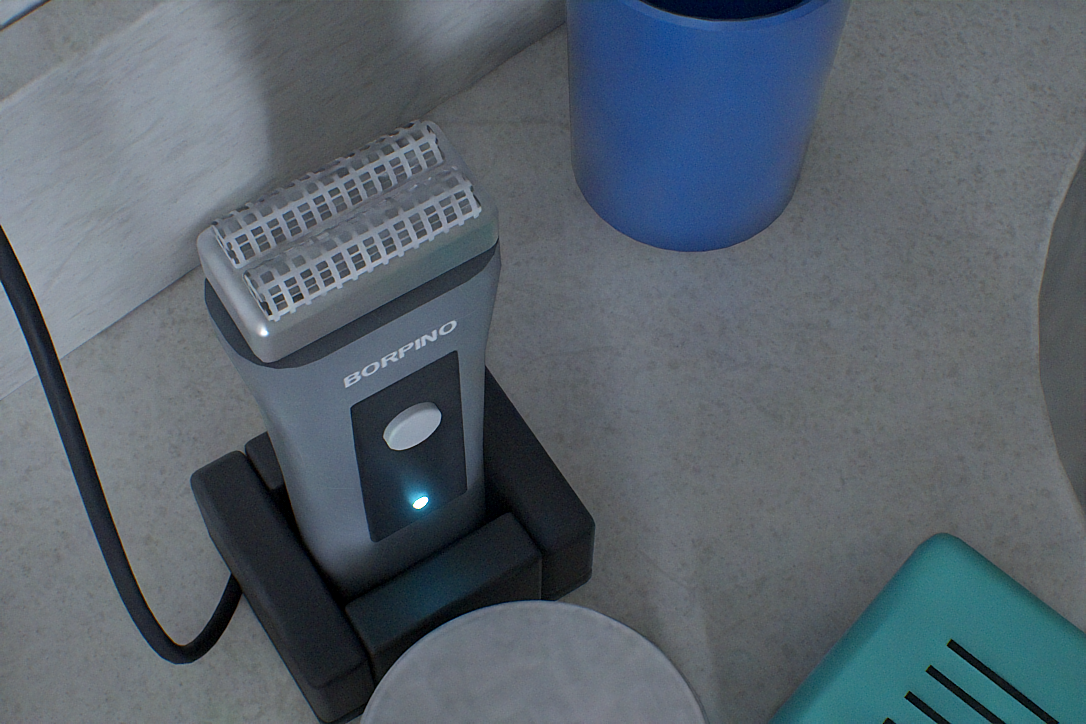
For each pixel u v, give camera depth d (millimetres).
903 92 506
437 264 310
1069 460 633
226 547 401
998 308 471
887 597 397
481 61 499
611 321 468
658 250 479
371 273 302
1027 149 497
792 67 410
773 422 453
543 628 365
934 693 384
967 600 395
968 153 496
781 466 447
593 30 414
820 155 495
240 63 424
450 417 350
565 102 503
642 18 394
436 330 320
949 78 509
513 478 407
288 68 439
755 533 438
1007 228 483
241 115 440
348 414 326
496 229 313
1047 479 446
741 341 465
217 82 423
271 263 297
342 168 311
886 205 487
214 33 410
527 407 455
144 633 372
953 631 391
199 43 408
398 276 306
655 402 456
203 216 459
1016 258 478
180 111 421
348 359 312
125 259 448
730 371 461
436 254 307
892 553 436
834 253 479
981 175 492
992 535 438
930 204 487
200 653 401
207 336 464
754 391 458
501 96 504
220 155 445
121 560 351
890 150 496
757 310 470
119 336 464
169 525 438
